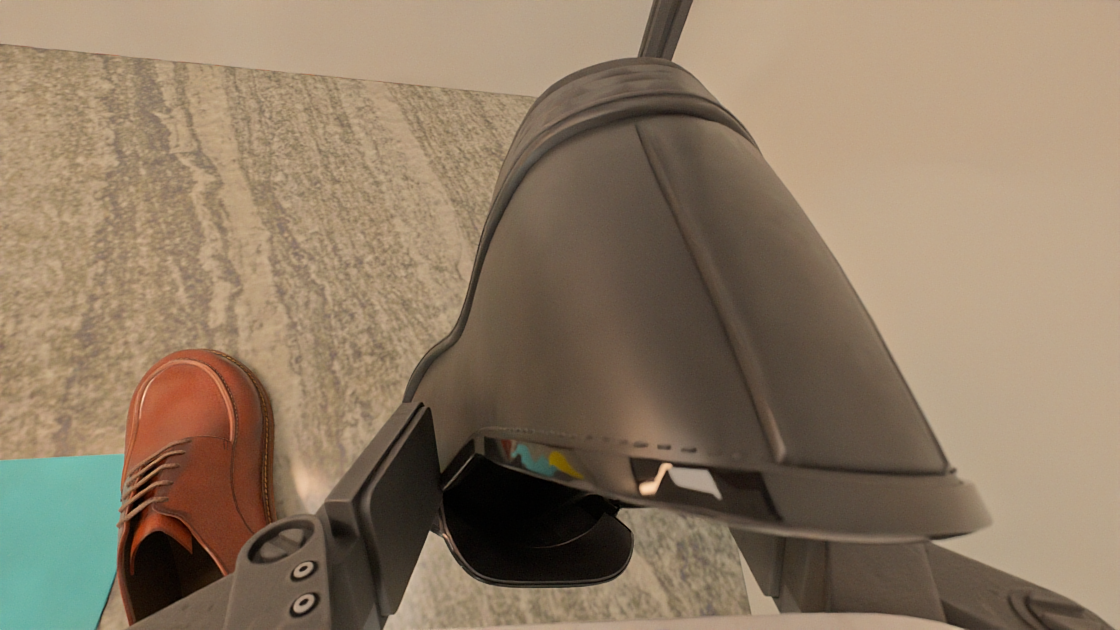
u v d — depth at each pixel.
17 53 0.553
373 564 0.078
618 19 0.562
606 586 0.355
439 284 0.473
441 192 0.538
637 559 0.368
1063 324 0.162
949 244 0.205
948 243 0.206
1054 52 0.167
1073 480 0.158
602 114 0.071
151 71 0.571
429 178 0.546
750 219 0.050
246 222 0.477
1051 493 0.165
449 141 0.584
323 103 0.586
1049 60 0.169
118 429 0.361
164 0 0.521
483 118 0.616
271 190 0.503
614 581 0.357
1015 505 0.176
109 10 0.528
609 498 0.168
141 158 0.500
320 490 0.360
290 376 0.402
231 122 0.546
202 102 0.556
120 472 0.345
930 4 0.218
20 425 0.353
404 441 0.092
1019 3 0.179
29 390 0.367
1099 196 0.153
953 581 0.060
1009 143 0.181
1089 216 0.156
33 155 0.482
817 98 0.297
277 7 0.532
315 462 0.370
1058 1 0.166
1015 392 0.177
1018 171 0.178
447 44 0.581
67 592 0.306
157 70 0.573
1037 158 0.172
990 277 0.187
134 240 0.448
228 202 0.487
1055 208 0.166
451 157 0.570
